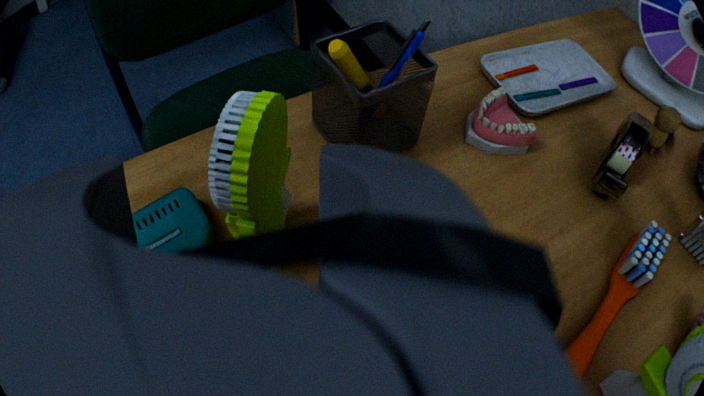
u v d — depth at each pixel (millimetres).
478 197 391
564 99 470
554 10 760
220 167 222
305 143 416
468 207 64
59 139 1358
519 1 831
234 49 1634
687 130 468
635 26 596
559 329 324
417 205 64
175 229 327
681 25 409
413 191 70
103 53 667
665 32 435
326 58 336
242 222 260
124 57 687
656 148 443
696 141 458
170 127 755
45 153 1322
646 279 317
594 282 348
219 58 1602
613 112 470
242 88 816
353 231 53
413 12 1189
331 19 1682
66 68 1569
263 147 238
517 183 402
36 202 62
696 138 461
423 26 333
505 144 408
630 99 487
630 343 317
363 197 75
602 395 293
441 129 435
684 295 341
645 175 419
